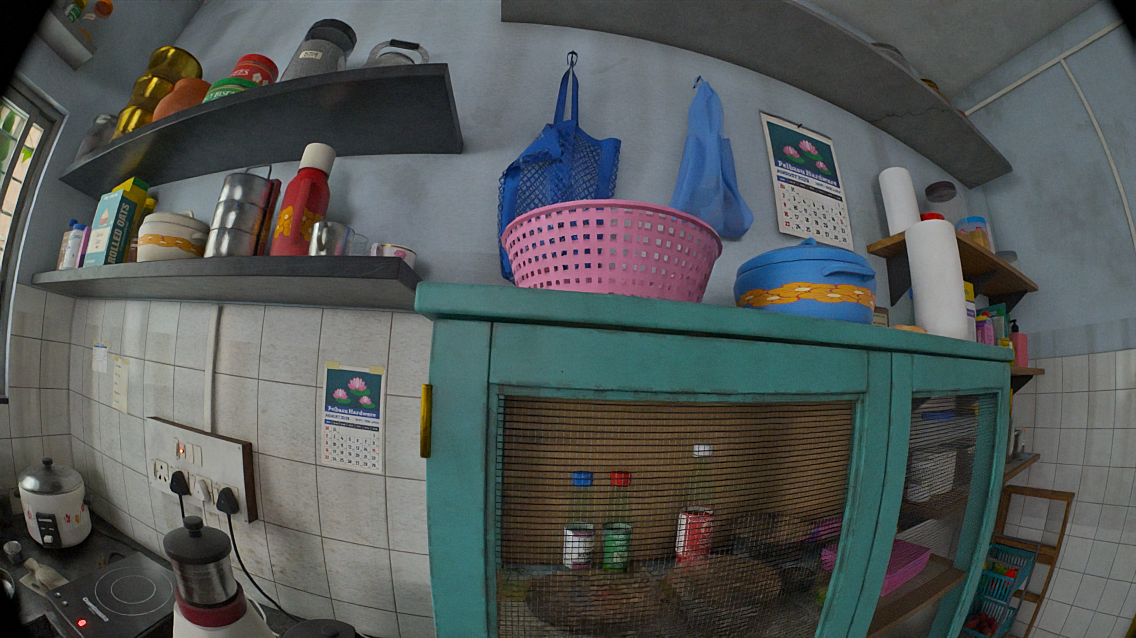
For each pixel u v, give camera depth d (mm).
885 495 299
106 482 438
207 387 549
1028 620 501
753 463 706
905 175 744
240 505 516
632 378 268
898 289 812
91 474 419
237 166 601
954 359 337
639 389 269
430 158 690
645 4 679
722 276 760
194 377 553
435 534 236
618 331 270
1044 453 737
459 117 707
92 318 472
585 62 767
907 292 865
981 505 354
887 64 649
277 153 595
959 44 796
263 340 596
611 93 766
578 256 379
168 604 303
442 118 575
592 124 750
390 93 489
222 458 519
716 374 279
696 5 658
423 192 682
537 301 259
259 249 492
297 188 505
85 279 308
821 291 415
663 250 375
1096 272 498
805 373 292
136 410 501
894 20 884
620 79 775
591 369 264
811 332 292
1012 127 810
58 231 325
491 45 736
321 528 580
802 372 292
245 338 588
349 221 653
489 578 243
